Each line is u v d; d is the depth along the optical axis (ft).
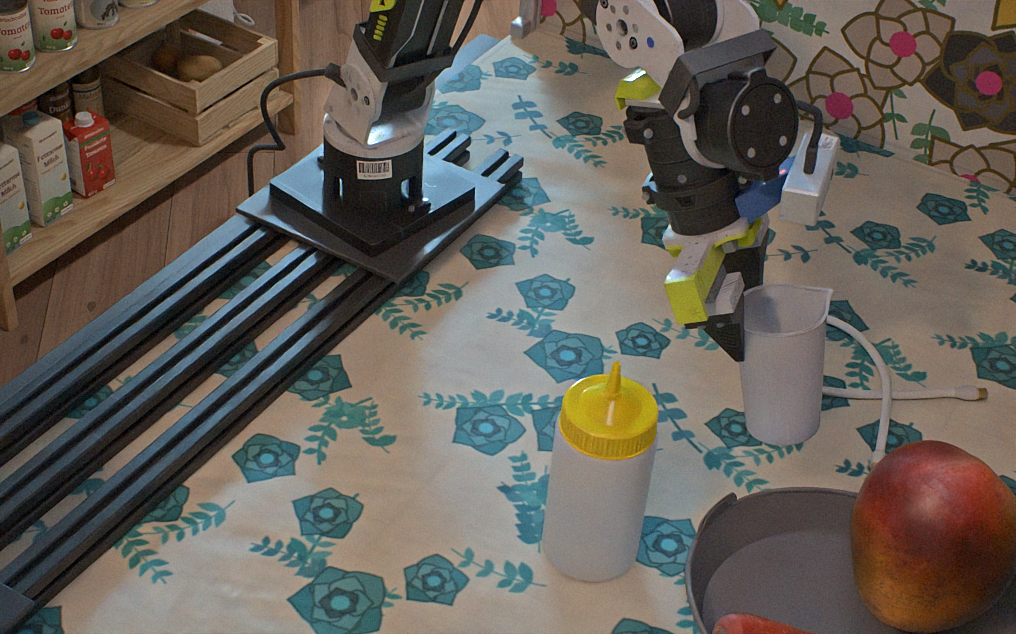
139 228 9.393
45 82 8.050
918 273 4.919
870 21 5.245
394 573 3.802
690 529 3.986
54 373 4.133
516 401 4.320
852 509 3.961
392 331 4.519
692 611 3.612
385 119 4.654
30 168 8.561
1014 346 4.663
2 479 3.957
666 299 4.725
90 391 4.196
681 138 3.379
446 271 4.759
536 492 4.051
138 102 9.622
